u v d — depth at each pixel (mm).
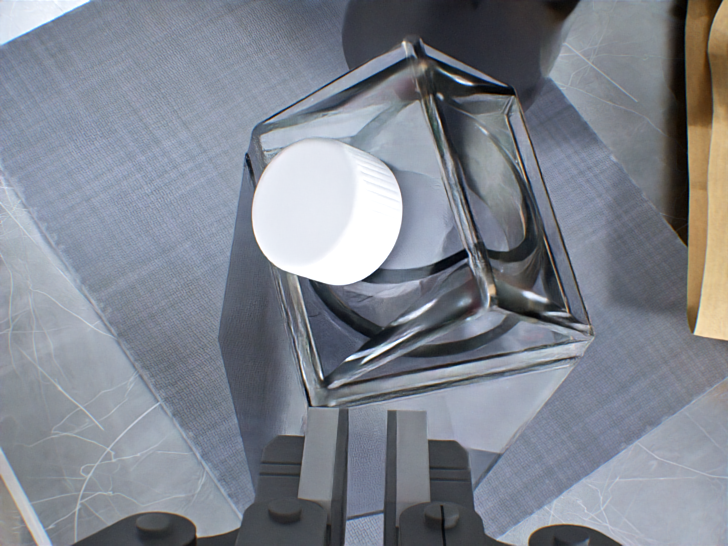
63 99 561
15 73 563
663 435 550
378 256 380
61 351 529
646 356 556
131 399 526
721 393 560
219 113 568
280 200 381
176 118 565
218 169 560
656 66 609
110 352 532
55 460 514
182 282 541
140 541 230
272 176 384
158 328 533
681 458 548
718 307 541
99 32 574
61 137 555
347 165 372
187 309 538
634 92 603
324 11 592
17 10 577
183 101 568
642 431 545
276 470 264
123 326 532
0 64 563
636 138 595
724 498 544
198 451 519
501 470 532
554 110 590
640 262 571
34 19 577
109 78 567
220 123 567
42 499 509
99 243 542
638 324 561
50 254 542
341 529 247
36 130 555
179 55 575
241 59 578
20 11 577
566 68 603
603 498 538
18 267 538
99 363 530
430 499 255
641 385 552
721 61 597
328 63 583
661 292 567
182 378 528
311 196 376
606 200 578
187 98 569
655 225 577
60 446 517
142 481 516
